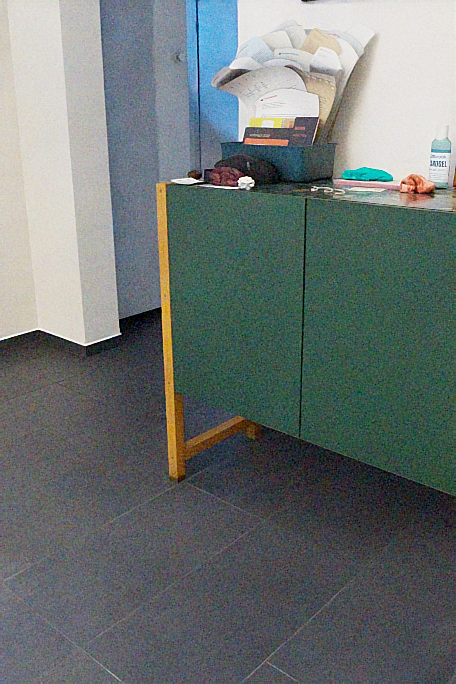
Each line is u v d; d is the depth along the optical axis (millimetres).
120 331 3373
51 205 2911
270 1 1924
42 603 1525
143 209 3341
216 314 1721
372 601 1522
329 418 1562
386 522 1813
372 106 1801
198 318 1770
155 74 3210
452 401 1338
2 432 2339
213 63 6274
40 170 2900
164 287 1827
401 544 1721
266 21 1951
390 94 1758
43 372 2866
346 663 1350
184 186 1681
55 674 1328
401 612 1486
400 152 1782
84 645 1404
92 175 2839
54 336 3153
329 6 1806
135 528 1802
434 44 1645
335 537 1754
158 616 1486
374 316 1410
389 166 1814
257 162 1708
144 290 3464
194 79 6460
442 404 1355
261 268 1582
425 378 1366
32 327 3213
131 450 2212
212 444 2104
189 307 1782
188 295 1773
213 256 1676
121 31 3009
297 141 1760
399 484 1994
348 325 1459
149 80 3191
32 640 1416
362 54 1780
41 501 1927
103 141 2843
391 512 1858
